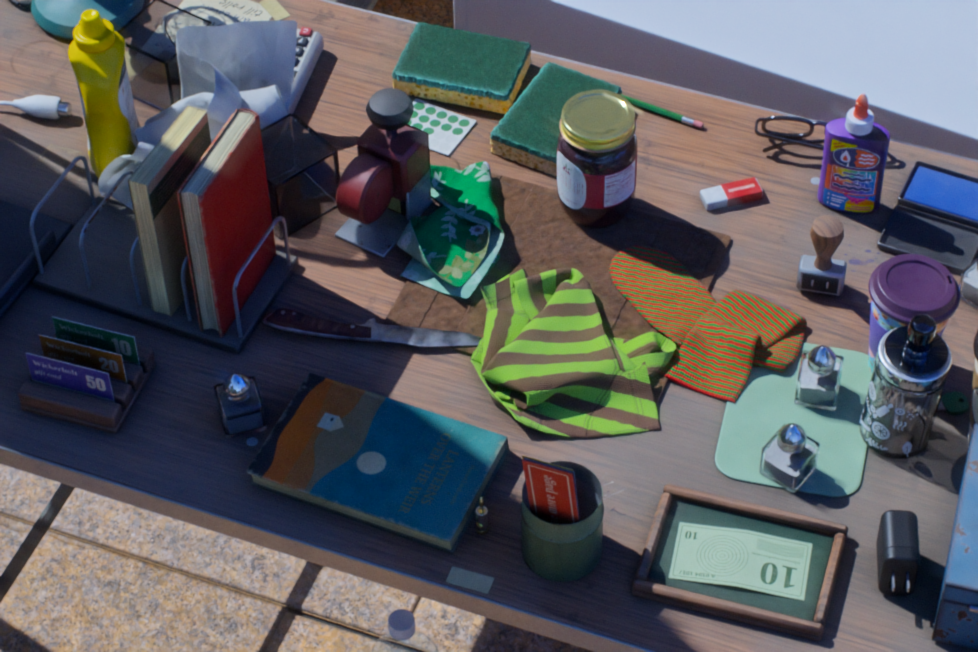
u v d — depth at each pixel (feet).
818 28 9.045
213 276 6.898
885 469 6.764
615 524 6.637
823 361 6.798
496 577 6.513
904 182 7.597
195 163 6.997
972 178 7.536
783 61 8.912
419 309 7.211
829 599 6.388
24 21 8.222
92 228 7.442
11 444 6.873
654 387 6.978
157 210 6.852
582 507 6.587
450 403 6.961
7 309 7.226
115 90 7.342
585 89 7.799
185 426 6.912
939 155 7.684
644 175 7.635
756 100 9.024
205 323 7.100
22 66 8.054
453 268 7.307
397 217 7.496
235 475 6.780
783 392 6.963
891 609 6.420
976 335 6.489
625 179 7.285
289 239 7.451
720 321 7.127
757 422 6.883
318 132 7.800
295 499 6.706
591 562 6.485
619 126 7.166
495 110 7.838
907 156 7.682
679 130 7.784
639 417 6.902
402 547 6.590
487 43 7.958
